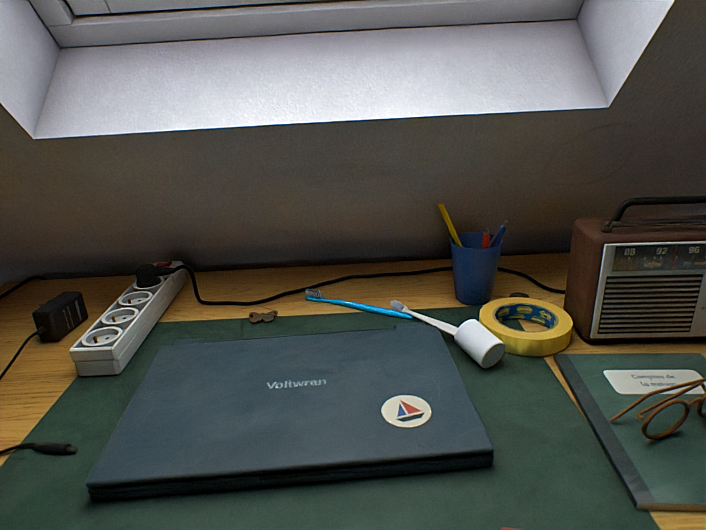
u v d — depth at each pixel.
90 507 0.422
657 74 0.568
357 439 0.451
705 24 0.508
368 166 0.705
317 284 0.823
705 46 0.534
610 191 0.791
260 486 0.431
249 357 0.590
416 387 0.519
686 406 0.449
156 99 0.643
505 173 0.734
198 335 0.693
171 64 0.670
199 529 0.396
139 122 0.627
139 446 0.456
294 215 0.817
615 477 0.423
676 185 0.783
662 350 0.599
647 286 0.580
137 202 0.761
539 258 0.892
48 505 0.426
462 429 0.456
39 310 0.685
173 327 0.718
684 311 0.589
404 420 0.471
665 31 0.514
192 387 0.539
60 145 0.634
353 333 0.630
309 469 0.429
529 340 0.593
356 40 0.678
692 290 0.578
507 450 0.459
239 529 0.395
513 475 0.431
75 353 0.594
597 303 0.592
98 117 0.633
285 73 0.655
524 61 0.652
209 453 0.444
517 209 0.829
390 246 0.932
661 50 0.537
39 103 0.637
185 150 0.655
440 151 0.681
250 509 0.412
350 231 0.873
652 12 0.516
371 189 0.758
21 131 0.608
